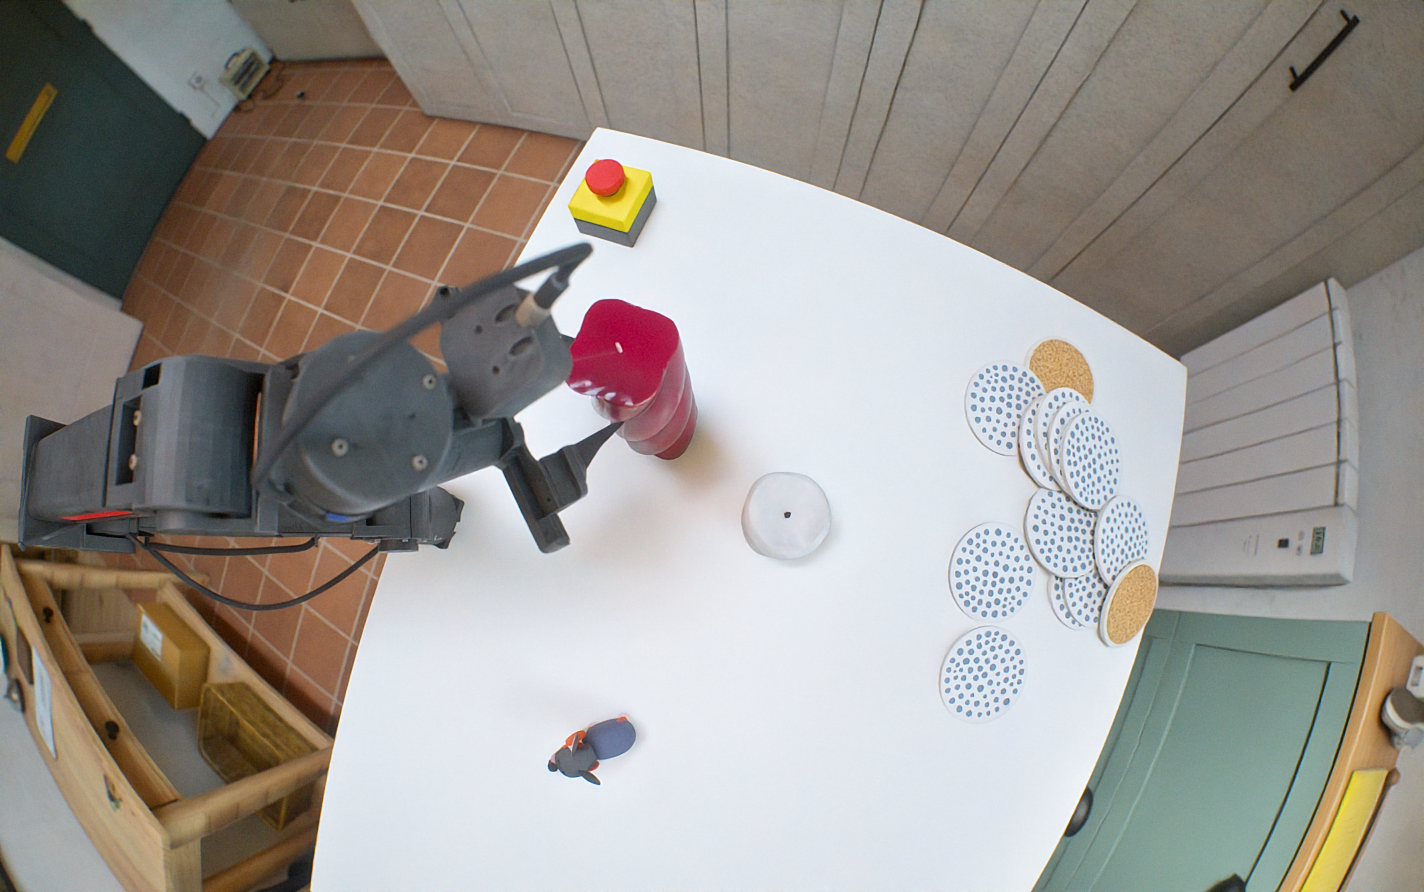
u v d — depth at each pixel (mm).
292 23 1343
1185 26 416
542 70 1158
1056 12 539
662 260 551
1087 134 730
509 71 1190
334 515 180
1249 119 460
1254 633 489
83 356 1152
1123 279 1015
